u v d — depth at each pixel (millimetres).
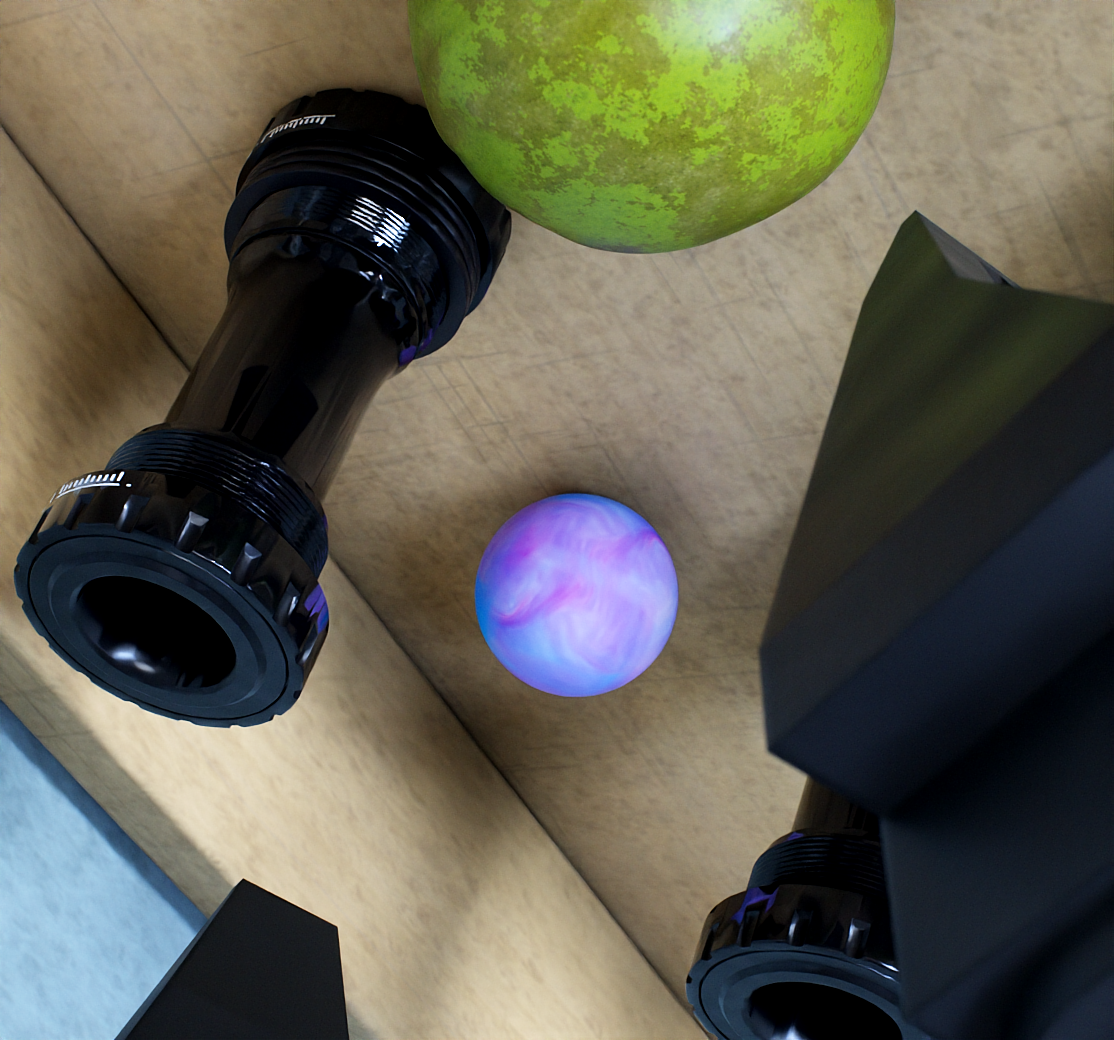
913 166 356
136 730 419
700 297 390
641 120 290
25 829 426
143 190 411
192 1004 195
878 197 363
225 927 203
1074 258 360
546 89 292
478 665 487
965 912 88
